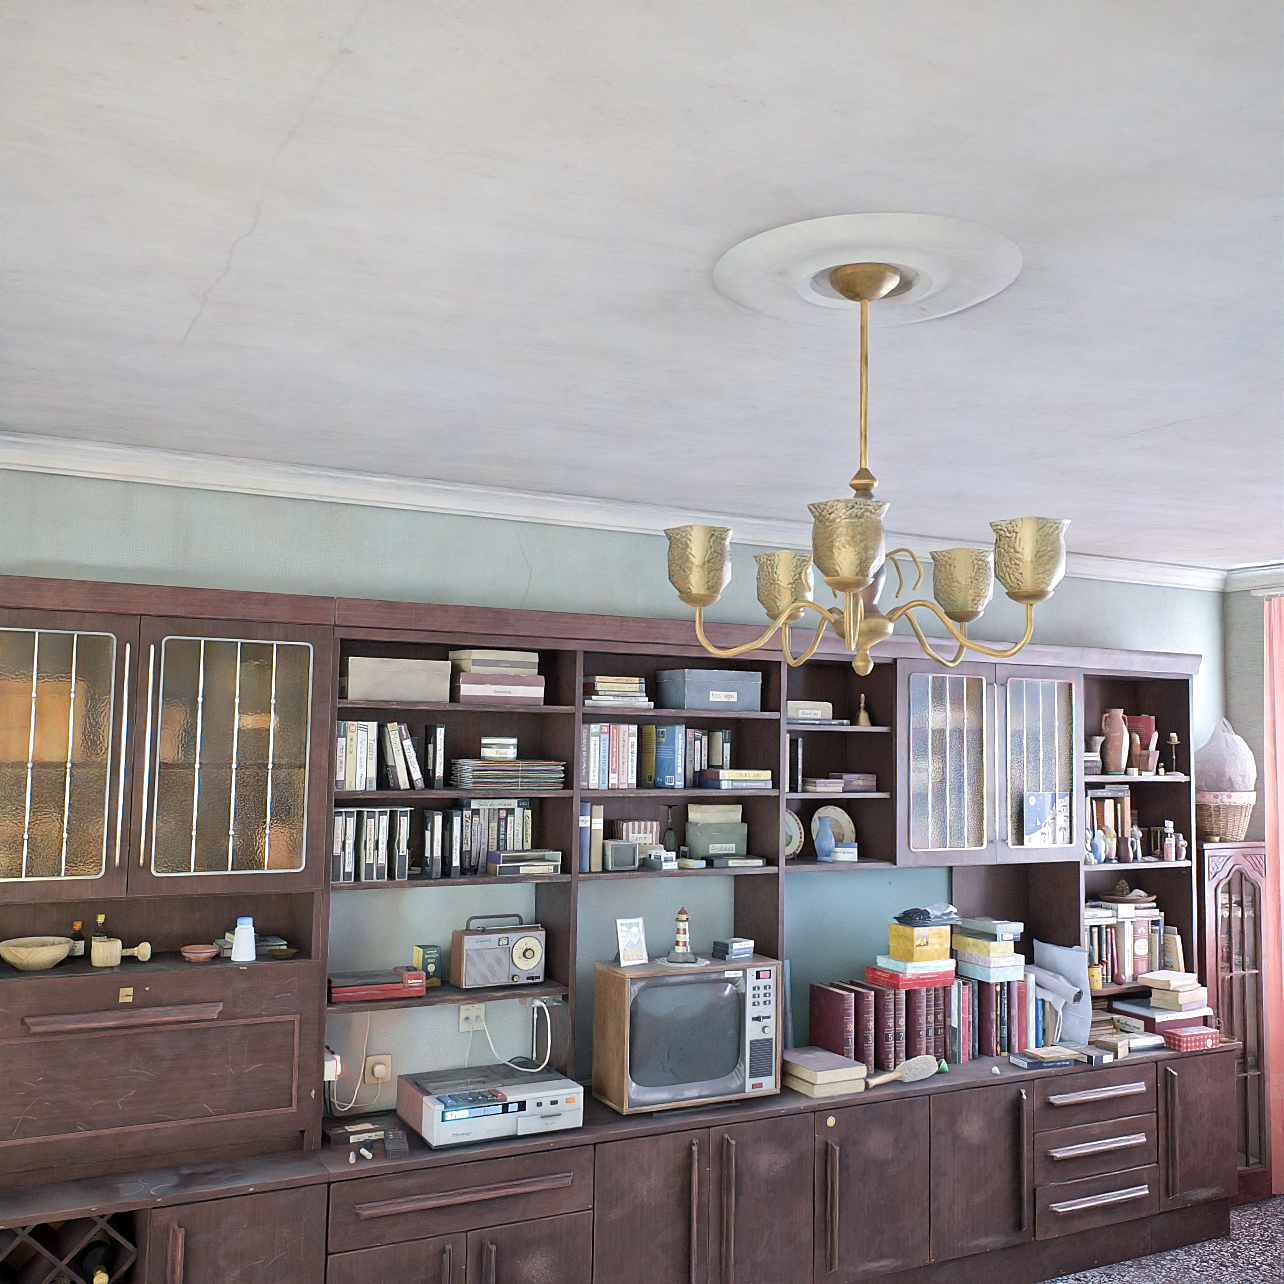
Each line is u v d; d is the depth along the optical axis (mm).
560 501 4030
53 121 1590
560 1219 3469
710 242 1941
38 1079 3040
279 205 1833
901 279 2082
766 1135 3788
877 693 4407
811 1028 4329
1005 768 4521
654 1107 3649
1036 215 1818
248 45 1404
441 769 3638
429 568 3884
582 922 4048
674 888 4210
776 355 2510
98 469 3445
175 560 3543
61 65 1454
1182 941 4983
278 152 1664
